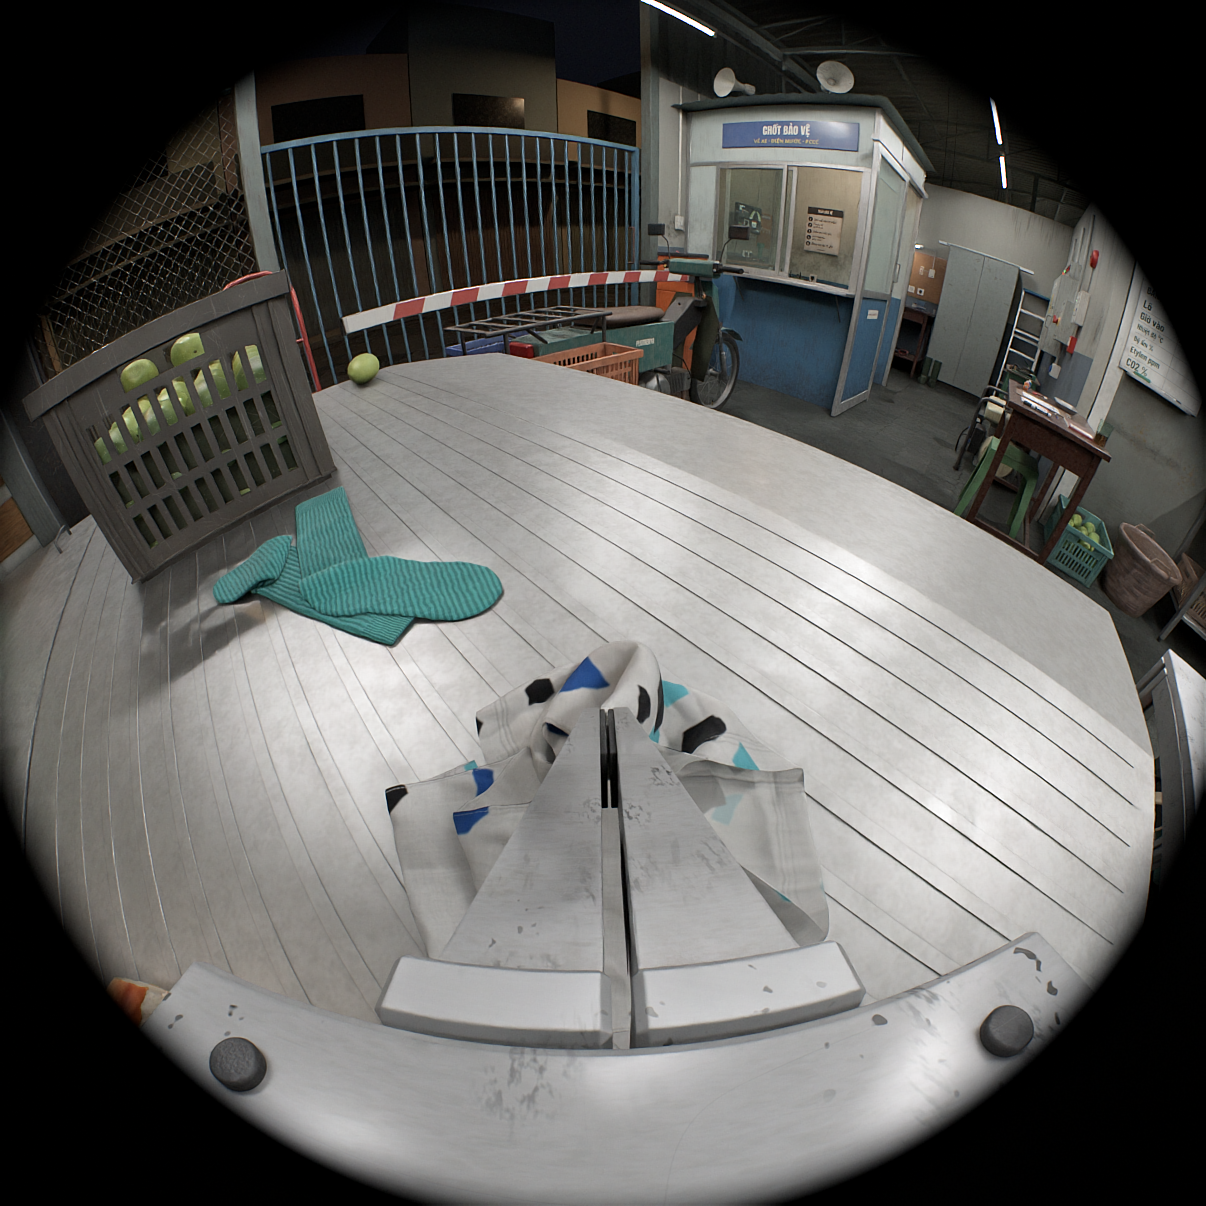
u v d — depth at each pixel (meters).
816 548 0.416
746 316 3.075
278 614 0.360
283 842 0.212
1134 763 0.200
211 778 0.234
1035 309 2.922
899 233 2.227
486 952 0.051
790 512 0.472
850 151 1.700
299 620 0.354
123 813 0.197
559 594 0.372
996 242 2.819
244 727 0.270
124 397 0.289
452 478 0.530
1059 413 1.280
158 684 0.292
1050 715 0.255
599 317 1.587
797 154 1.949
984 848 0.193
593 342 1.695
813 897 0.189
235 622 0.351
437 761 0.263
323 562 0.401
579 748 0.121
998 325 3.177
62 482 0.542
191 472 0.398
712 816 0.225
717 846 0.076
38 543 0.528
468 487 0.510
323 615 0.351
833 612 0.353
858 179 2.637
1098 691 0.269
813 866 0.203
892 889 0.190
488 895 0.064
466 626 0.348
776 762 0.226
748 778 0.246
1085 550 1.456
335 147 1.255
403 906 0.194
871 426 2.811
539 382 0.902
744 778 0.245
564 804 0.093
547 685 0.295
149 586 0.399
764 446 0.675
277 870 0.198
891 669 0.304
